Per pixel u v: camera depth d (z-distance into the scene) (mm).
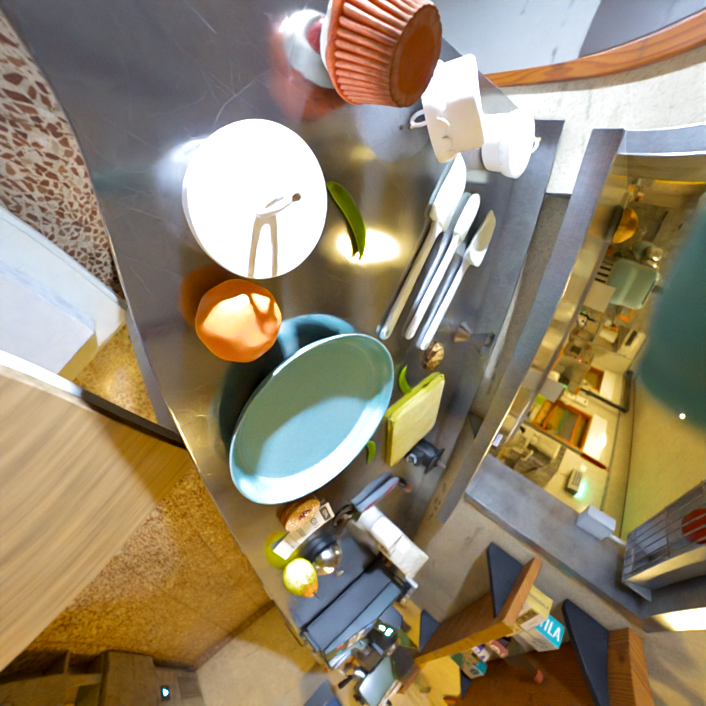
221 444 263
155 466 328
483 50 469
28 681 996
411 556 911
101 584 1143
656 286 1588
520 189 458
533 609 625
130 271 150
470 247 418
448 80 188
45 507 242
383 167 250
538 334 415
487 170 380
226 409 250
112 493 294
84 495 268
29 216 556
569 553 682
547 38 400
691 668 514
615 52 312
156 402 435
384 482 681
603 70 324
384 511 820
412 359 477
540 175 426
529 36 414
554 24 389
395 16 120
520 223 481
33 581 264
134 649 1525
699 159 310
